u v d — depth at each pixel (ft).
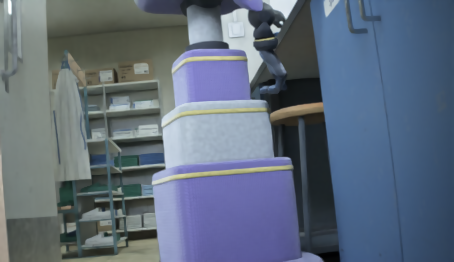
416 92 2.989
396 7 3.131
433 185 2.872
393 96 3.324
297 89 8.487
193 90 5.178
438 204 2.827
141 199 23.920
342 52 4.243
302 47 6.688
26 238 7.590
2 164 6.854
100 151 18.579
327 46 4.631
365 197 4.009
